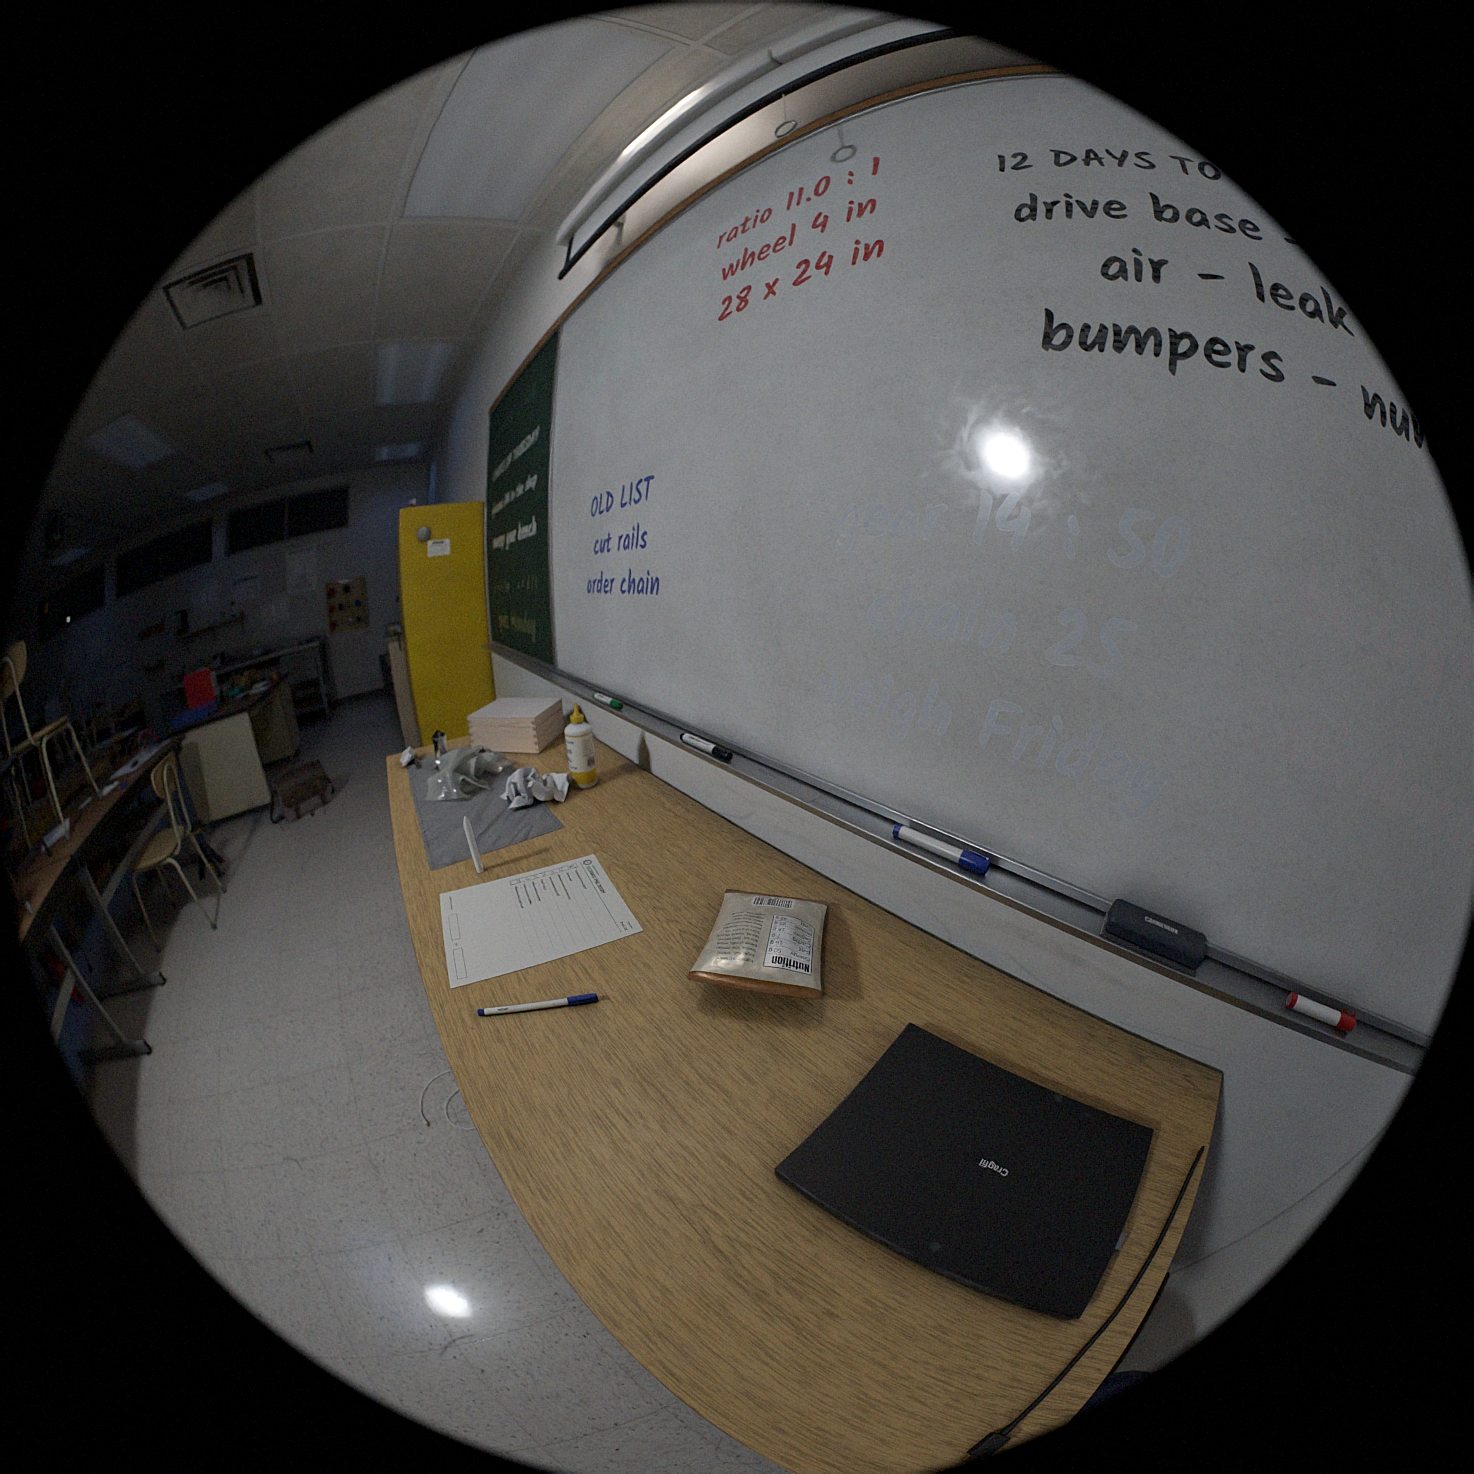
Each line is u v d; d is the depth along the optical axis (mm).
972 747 505
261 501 2838
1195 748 304
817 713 676
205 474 1642
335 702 4332
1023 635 427
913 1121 320
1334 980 145
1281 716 222
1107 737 379
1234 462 193
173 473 1211
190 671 2687
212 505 2313
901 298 375
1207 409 191
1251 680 244
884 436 474
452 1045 387
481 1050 391
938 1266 177
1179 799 324
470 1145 733
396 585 4512
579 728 962
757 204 429
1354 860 148
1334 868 170
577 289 933
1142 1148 211
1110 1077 322
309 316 842
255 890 1361
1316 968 172
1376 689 120
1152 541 293
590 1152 304
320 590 3818
